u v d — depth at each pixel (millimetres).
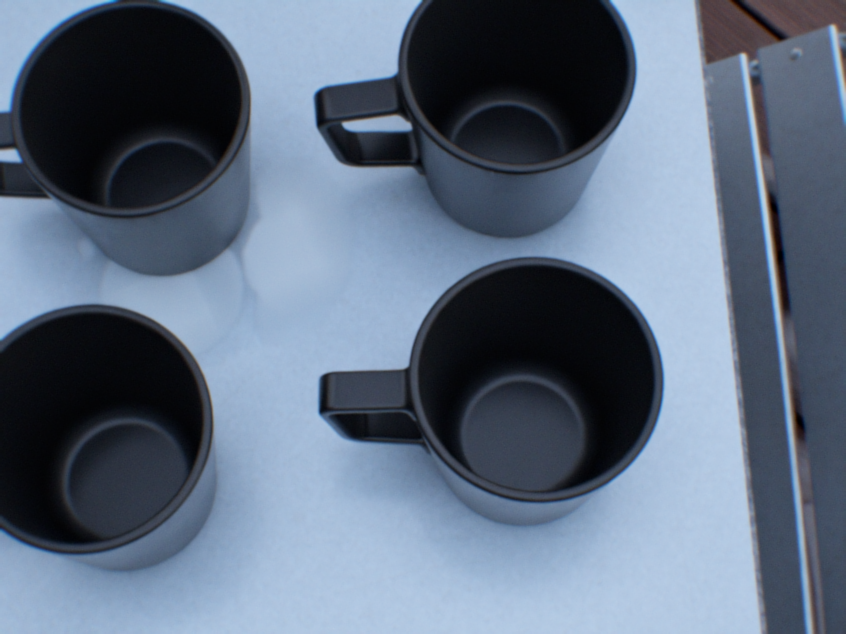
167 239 612
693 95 693
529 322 614
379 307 662
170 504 544
